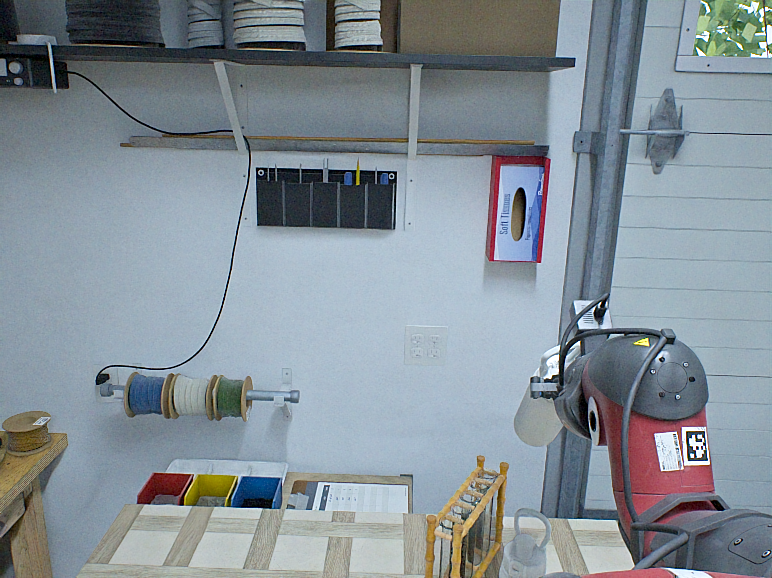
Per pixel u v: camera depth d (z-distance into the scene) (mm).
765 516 419
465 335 1782
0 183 1707
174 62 1583
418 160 1659
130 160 1681
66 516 1977
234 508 1511
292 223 1681
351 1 1373
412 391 1832
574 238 1672
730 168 1565
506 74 1597
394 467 1898
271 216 1676
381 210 1664
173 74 1620
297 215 1673
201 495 1740
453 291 1749
